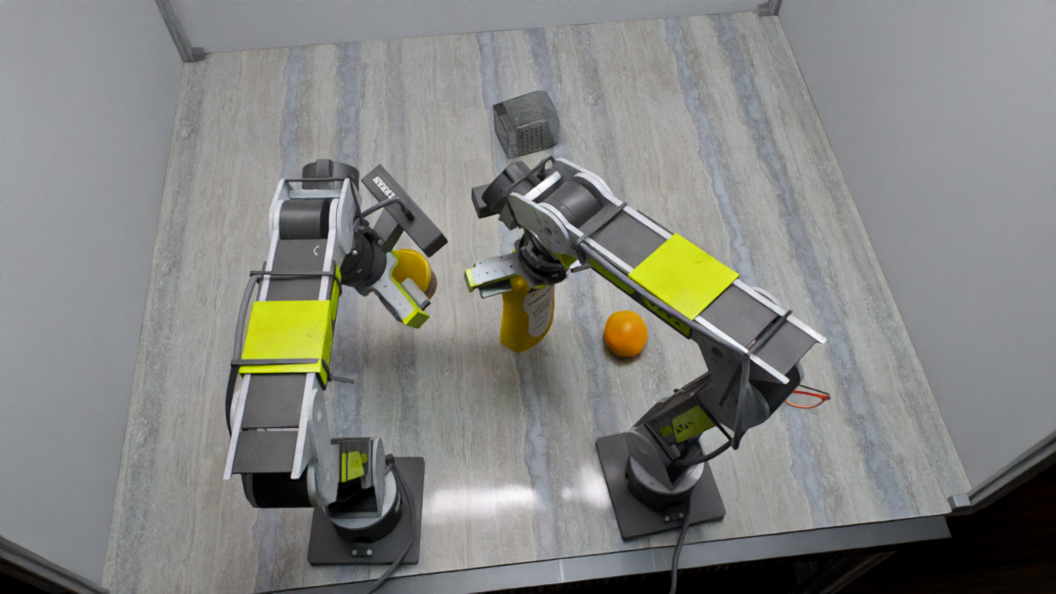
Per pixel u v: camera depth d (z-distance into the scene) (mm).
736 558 1052
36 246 959
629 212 787
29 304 932
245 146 1423
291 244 774
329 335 728
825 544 1061
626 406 1162
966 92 1025
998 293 1001
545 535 1065
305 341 709
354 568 1043
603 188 803
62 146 1043
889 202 1241
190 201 1359
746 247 1307
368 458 914
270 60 1536
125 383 1158
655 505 1056
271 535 1066
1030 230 932
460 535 1065
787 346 691
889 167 1231
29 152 963
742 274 1280
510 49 1551
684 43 1559
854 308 1247
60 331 994
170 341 1219
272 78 1511
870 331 1225
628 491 1080
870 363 1197
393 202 865
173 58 1482
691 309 716
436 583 1036
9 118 928
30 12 997
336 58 1539
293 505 702
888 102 1215
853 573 1412
